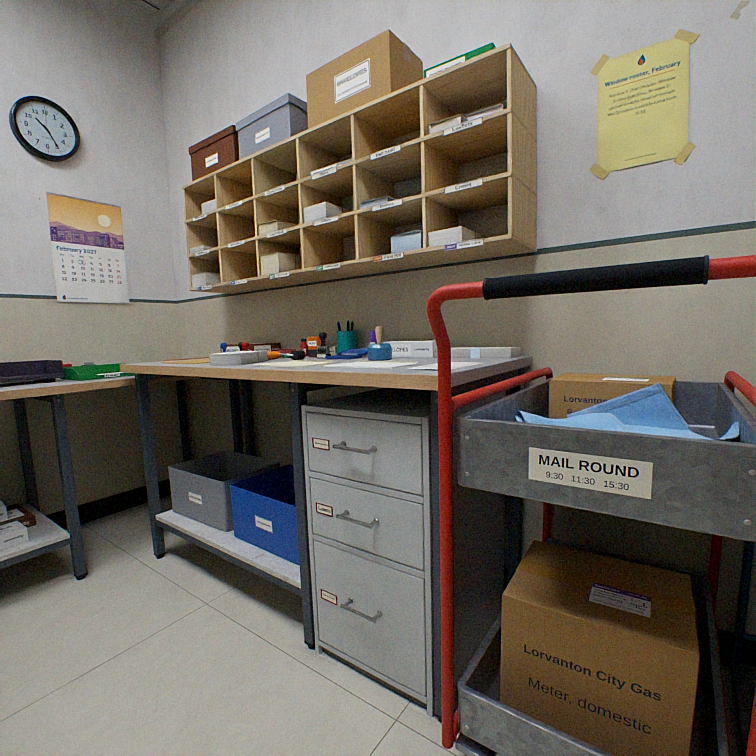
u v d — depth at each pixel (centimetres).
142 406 167.6
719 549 104.6
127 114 221.3
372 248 143.3
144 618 137.6
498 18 124.9
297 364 120.0
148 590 153.5
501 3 123.9
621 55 107.8
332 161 161.9
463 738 77.9
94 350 214.7
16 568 169.8
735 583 106.7
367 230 140.6
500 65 109.2
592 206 116.6
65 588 155.3
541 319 128.4
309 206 153.1
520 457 63.9
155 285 238.8
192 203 195.5
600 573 81.4
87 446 213.8
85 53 203.3
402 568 98.5
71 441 207.8
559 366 126.9
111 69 213.5
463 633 111.3
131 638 128.1
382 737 93.9
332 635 115.9
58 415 153.0
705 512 50.8
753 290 98.4
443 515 70.5
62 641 126.9
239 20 191.4
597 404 97.9
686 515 52.0
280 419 205.9
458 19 132.1
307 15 167.7
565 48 115.5
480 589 120.0
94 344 214.5
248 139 164.9
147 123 230.1
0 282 182.2
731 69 95.5
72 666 116.7
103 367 188.4
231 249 182.1
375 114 132.8
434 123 117.3
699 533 110.4
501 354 123.0
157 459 244.1
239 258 188.7
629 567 82.9
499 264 134.1
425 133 119.5
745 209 97.4
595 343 120.3
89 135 207.4
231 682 110.7
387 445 96.9
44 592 152.8
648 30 103.9
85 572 162.1
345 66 133.5
